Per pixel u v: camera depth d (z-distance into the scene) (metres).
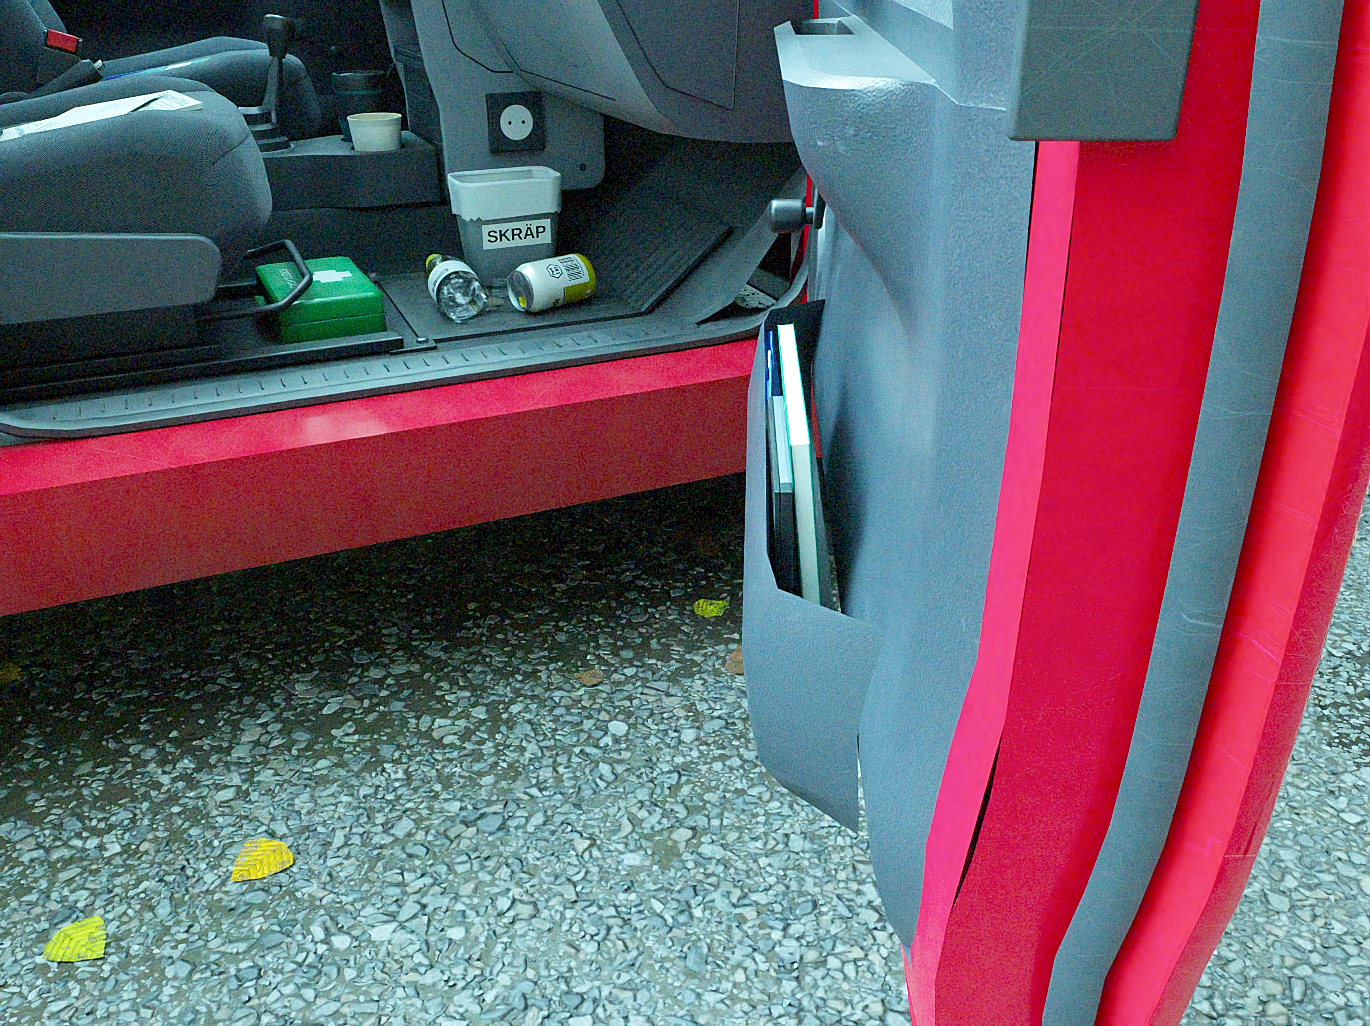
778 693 0.577
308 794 1.186
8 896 1.062
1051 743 0.382
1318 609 0.320
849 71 0.448
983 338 0.381
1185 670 0.348
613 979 0.973
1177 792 0.368
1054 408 0.330
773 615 0.565
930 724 0.453
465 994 0.960
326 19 2.340
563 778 1.206
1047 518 0.346
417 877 1.080
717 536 1.690
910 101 0.421
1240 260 0.297
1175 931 0.384
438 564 1.620
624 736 1.269
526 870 1.088
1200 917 0.372
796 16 1.321
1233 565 0.331
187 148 1.203
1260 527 0.329
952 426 0.403
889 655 0.509
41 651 1.428
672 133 1.350
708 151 1.805
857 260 0.747
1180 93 0.286
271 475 1.158
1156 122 0.289
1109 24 0.280
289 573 1.600
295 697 1.338
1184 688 0.351
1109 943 0.398
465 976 0.977
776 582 0.573
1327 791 1.180
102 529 1.117
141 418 1.160
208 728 1.286
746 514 0.755
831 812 0.589
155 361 1.328
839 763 0.568
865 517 0.629
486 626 1.473
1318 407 0.304
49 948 1.004
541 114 1.746
